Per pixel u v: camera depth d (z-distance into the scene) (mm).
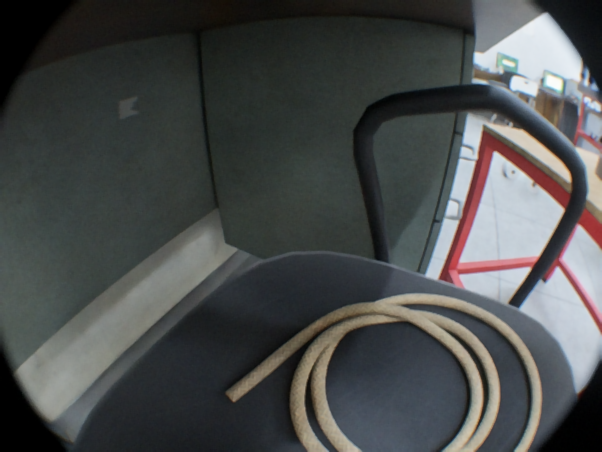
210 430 174
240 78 473
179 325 270
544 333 232
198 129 575
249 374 211
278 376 220
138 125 440
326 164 483
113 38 265
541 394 168
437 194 408
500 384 190
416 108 288
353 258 356
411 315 250
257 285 315
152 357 231
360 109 403
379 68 354
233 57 455
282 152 515
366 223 503
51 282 347
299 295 299
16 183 257
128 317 599
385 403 195
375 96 381
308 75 412
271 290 307
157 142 492
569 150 205
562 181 316
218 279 894
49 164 305
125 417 172
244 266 976
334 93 409
